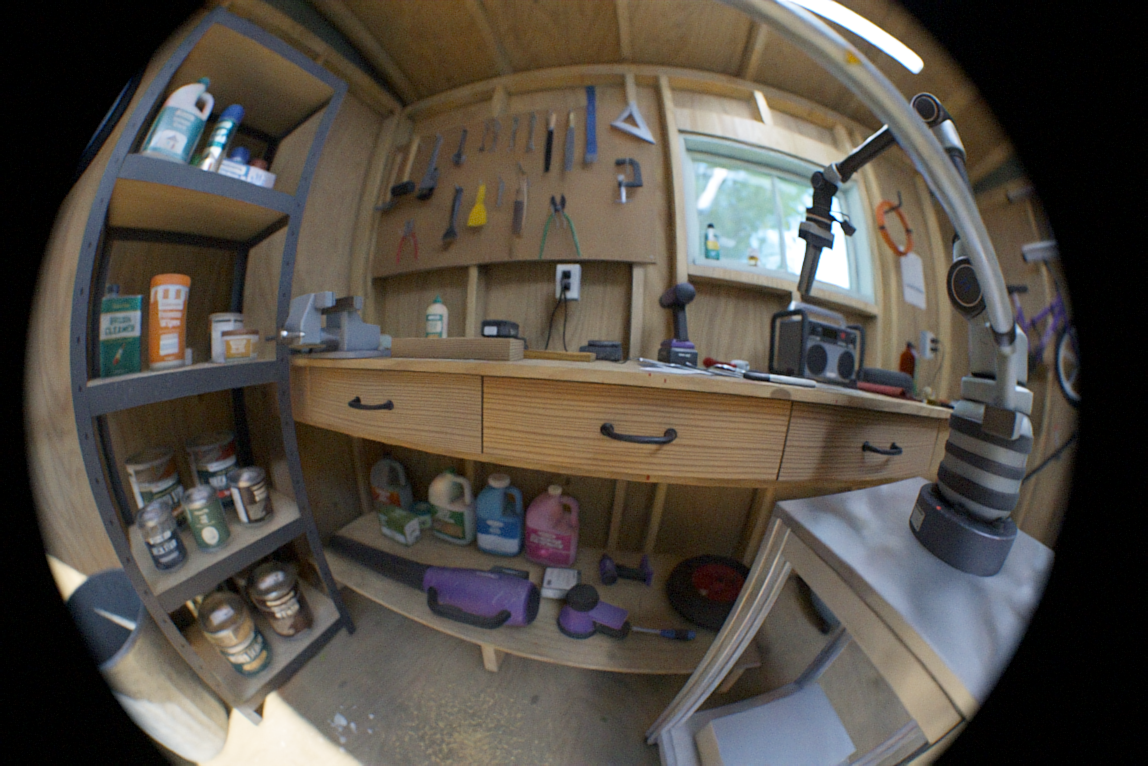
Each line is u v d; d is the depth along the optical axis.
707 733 0.283
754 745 0.203
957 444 0.109
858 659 0.374
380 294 1.221
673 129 0.779
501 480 0.973
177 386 0.249
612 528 1.071
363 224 1.075
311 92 0.346
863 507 0.232
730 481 0.429
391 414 0.526
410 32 0.546
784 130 0.650
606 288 1.031
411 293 1.204
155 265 0.257
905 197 0.545
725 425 0.401
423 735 0.376
